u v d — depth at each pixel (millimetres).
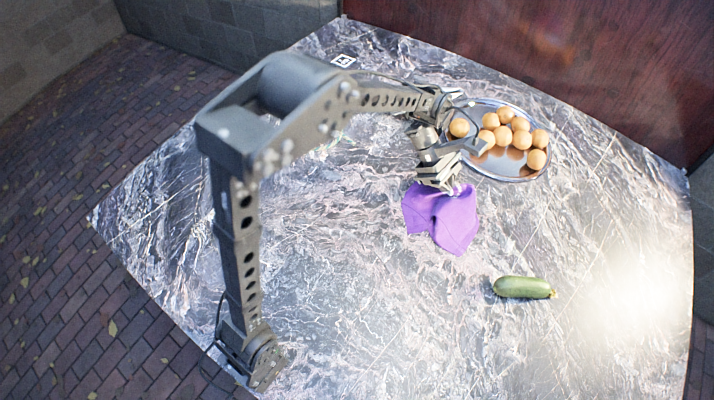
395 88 452
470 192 756
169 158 914
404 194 837
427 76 1120
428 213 793
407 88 512
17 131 2204
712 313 1208
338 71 277
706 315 1248
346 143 934
